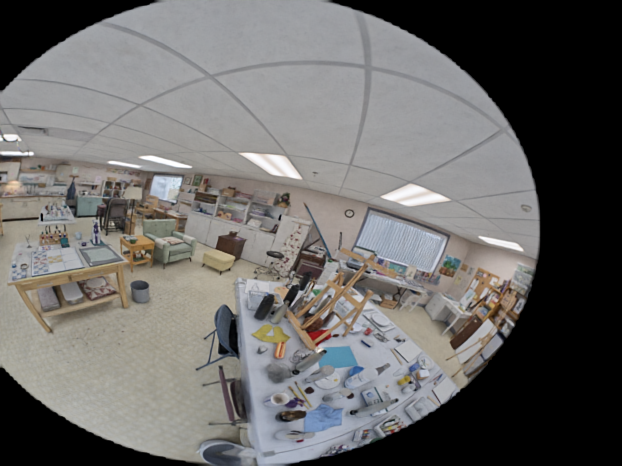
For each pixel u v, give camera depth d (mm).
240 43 179
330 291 1628
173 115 869
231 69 352
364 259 817
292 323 956
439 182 665
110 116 771
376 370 381
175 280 2406
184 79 427
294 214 3701
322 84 354
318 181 2384
